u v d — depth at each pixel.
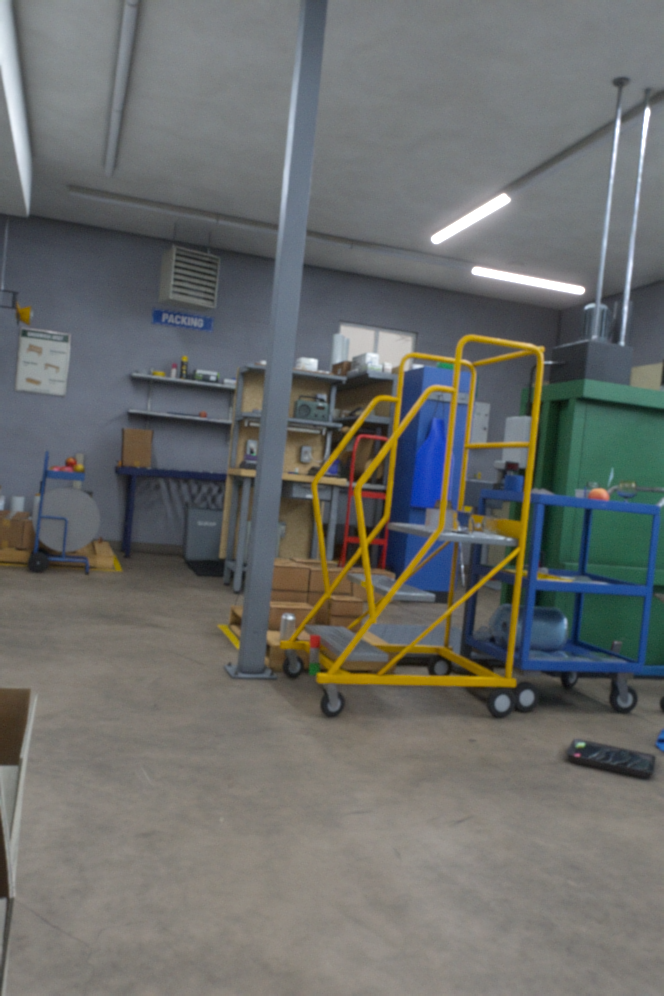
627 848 2.126
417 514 6.317
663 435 4.317
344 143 5.245
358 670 3.851
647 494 4.307
